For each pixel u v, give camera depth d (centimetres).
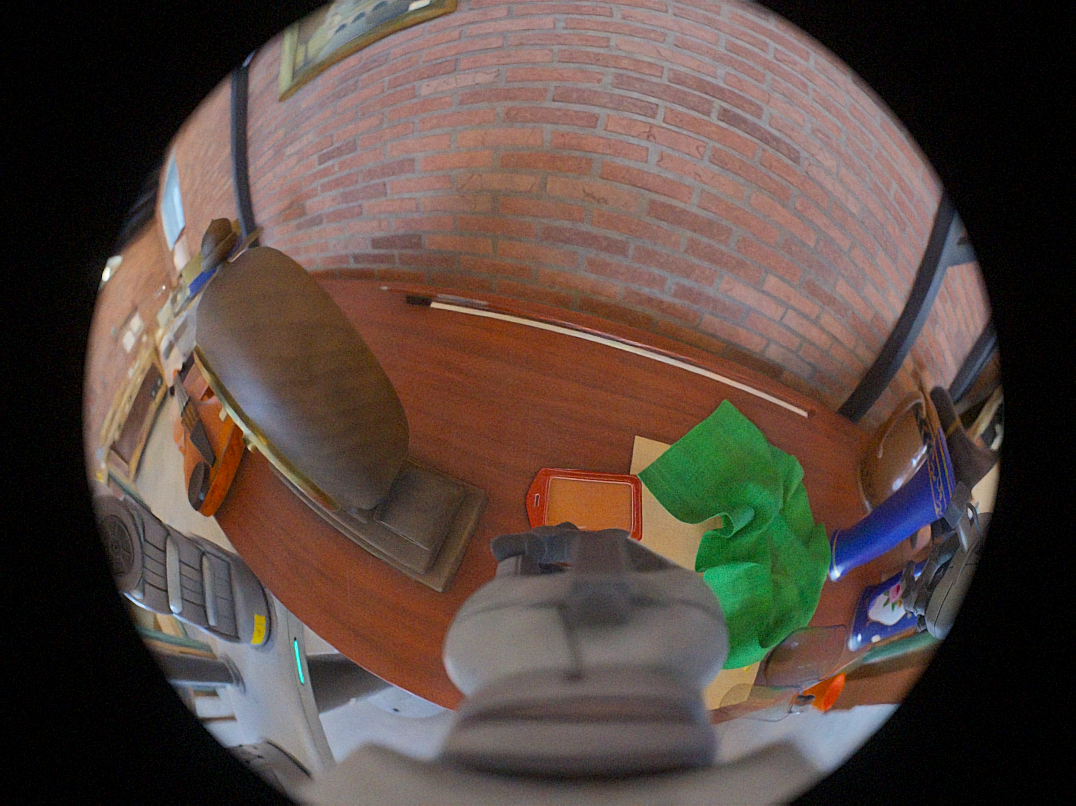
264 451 9.0
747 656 15.3
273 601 23.1
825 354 42.0
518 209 43.0
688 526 27.1
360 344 11.8
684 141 25.6
